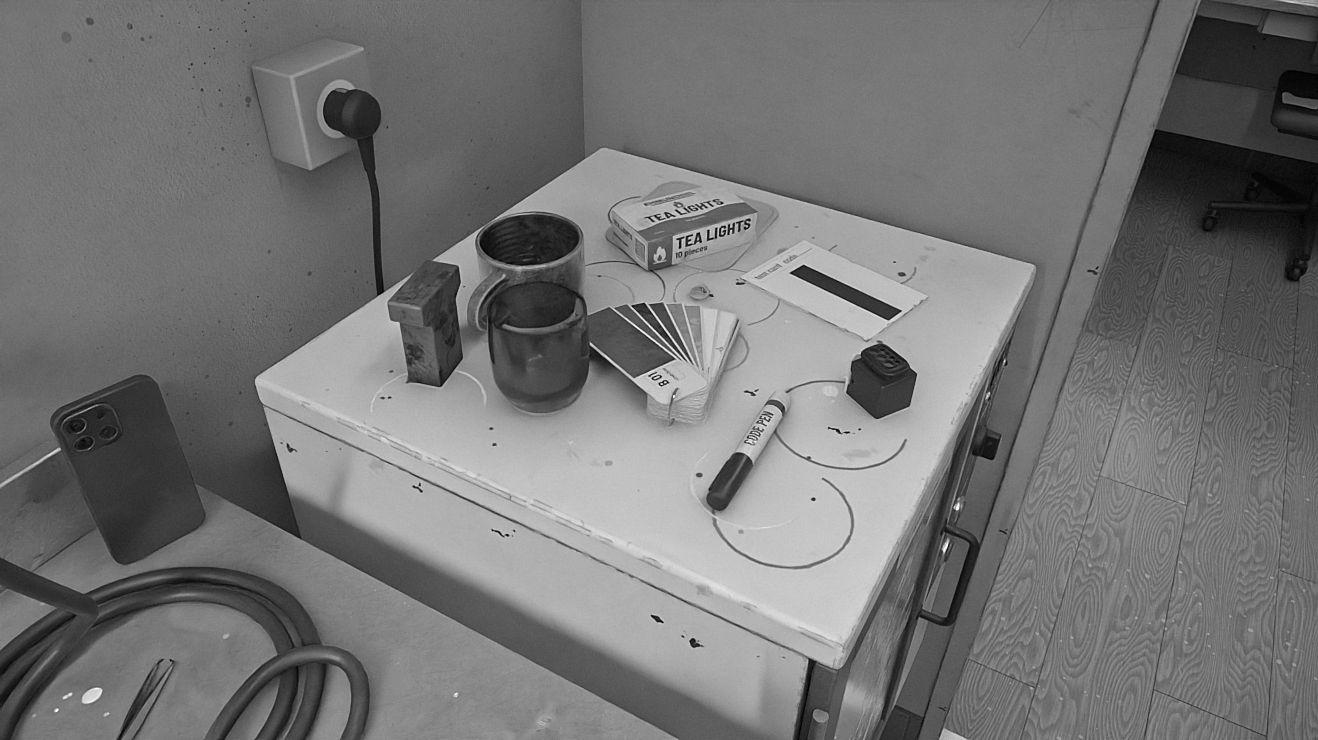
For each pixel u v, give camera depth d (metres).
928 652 1.475
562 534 0.696
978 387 0.833
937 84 1.017
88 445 0.673
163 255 0.782
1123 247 3.007
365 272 0.998
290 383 0.800
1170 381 2.463
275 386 0.798
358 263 0.985
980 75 0.991
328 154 0.836
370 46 0.905
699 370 0.797
